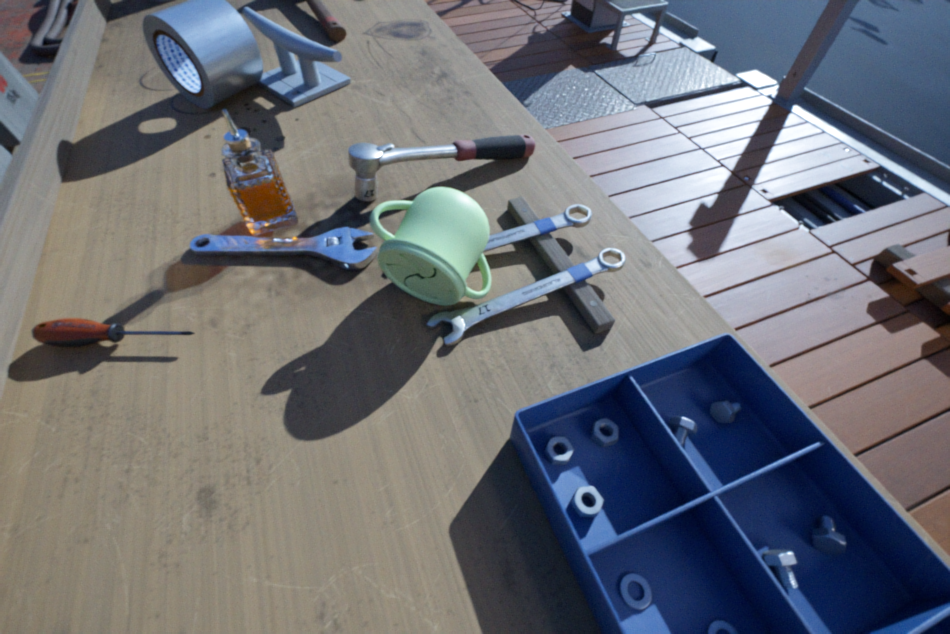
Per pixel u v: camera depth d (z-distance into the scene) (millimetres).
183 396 376
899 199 1853
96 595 288
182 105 681
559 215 484
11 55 2657
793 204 1964
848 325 1400
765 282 1513
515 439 332
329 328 419
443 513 318
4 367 388
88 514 319
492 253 480
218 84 630
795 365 1311
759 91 2337
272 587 290
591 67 2509
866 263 1566
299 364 395
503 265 469
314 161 588
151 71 753
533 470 309
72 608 284
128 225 511
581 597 286
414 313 430
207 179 564
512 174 568
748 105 2250
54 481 333
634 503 318
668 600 282
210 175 570
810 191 2020
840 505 309
